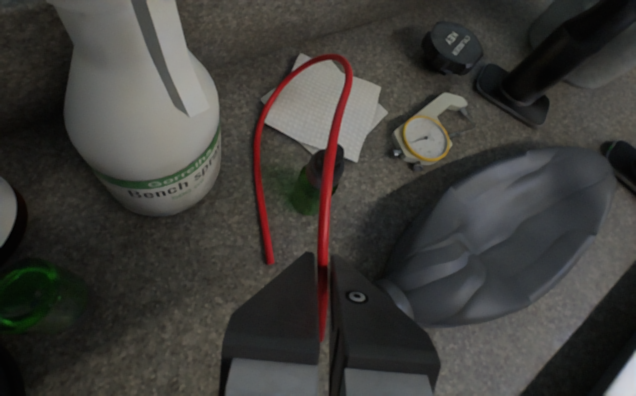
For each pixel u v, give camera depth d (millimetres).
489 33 401
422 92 337
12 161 235
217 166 238
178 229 235
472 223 264
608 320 261
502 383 227
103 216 230
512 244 266
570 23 279
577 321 256
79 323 176
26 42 198
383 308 122
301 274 139
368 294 130
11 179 230
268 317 110
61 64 221
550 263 257
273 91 301
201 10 244
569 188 291
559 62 294
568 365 240
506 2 438
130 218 232
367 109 304
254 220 248
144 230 230
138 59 138
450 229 237
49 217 223
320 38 347
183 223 237
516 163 295
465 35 343
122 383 190
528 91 327
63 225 223
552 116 355
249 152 273
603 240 295
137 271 218
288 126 283
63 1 109
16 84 216
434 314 209
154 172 175
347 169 282
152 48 98
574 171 293
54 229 220
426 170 295
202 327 210
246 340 99
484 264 244
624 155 337
